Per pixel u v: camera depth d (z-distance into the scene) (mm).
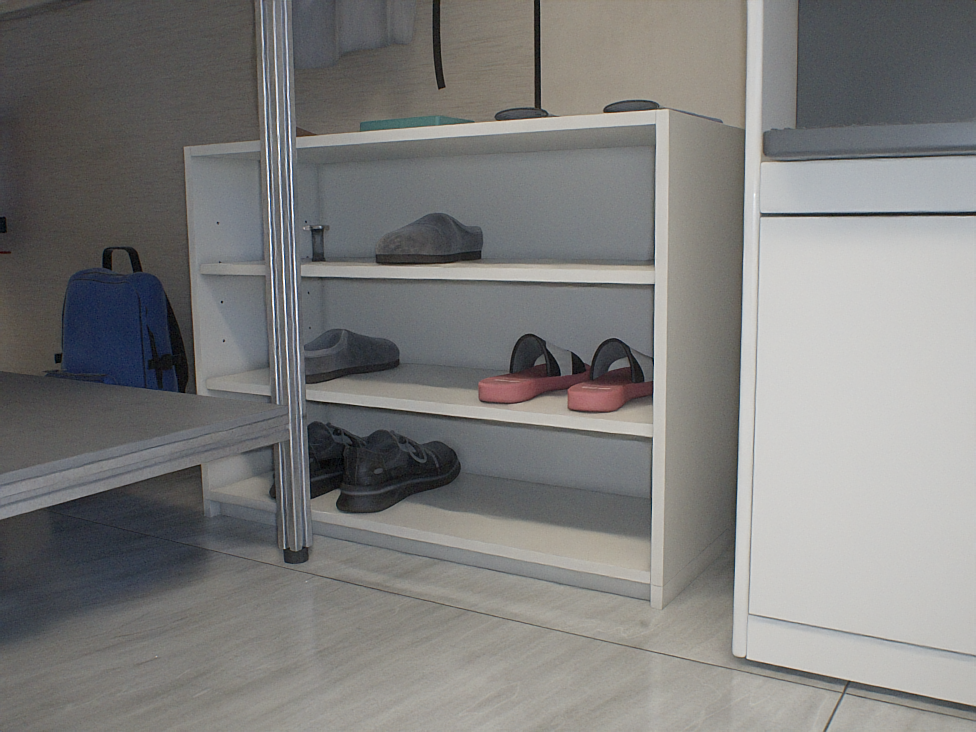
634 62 1460
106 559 1392
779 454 975
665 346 1142
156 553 1417
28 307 2330
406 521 1409
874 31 1004
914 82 991
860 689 974
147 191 2054
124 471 1111
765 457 983
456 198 1618
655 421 1161
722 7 1381
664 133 1108
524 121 1198
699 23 1401
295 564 1367
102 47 2071
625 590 1234
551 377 1397
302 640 1115
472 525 1386
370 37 1629
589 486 1560
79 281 1932
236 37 1867
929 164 869
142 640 1116
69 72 2139
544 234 1542
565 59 1518
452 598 1237
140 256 2092
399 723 925
